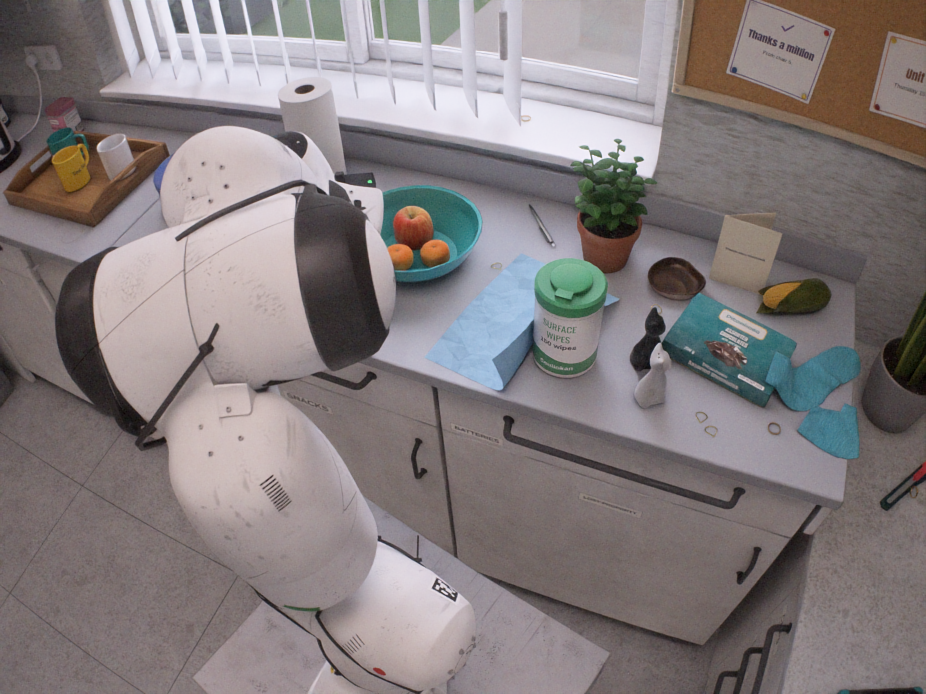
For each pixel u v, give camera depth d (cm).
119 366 36.9
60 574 181.5
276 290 36.4
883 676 87.3
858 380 125.4
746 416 103.7
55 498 199.2
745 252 115.8
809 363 109.4
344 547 44.8
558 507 130.8
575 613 173.6
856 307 127.1
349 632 55.8
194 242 37.0
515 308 120.4
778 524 106.6
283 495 37.7
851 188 109.5
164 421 38.9
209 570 184.1
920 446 114.2
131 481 203.7
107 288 36.5
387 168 149.8
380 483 155.3
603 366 111.4
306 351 38.3
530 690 85.7
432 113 141.6
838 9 86.8
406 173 148.2
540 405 106.9
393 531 102.2
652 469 109.5
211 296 36.0
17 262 157.3
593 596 156.1
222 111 159.5
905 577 97.7
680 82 108.7
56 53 164.5
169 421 38.8
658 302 120.2
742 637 137.7
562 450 115.8
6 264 162.0
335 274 36.7
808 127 103.7
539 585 163.3
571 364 107.1
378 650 54.8
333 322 37.3
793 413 103.5
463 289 124.0
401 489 153.1
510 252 129.9
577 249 129.9
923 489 108.2
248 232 37.2
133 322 36.1
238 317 36.3
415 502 155.2
